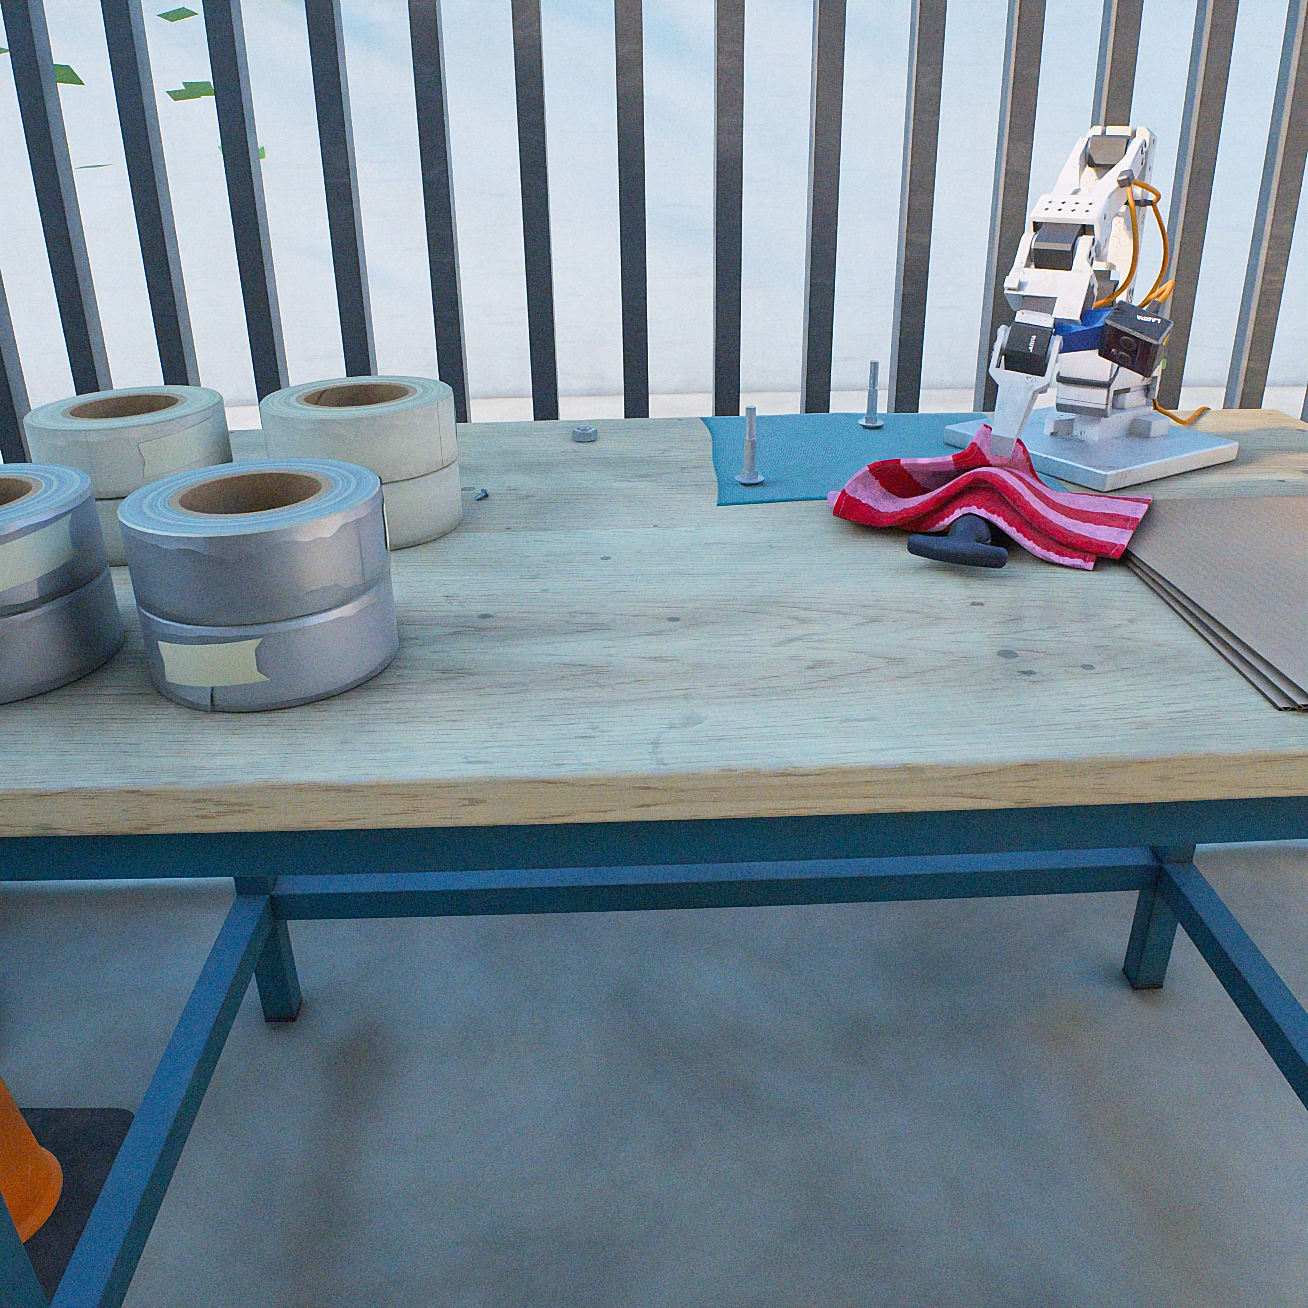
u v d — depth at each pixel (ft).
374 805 1.796
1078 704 1.959
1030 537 2.563
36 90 3.969
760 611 2.346
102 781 1.776
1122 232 3.016
